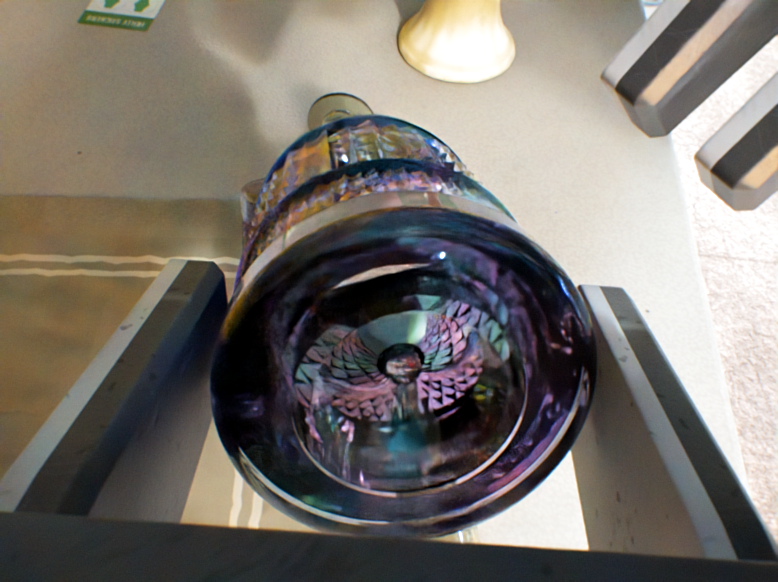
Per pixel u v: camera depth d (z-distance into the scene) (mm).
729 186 87
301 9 466
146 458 77
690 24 88
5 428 279
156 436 80
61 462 65
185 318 92
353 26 458
